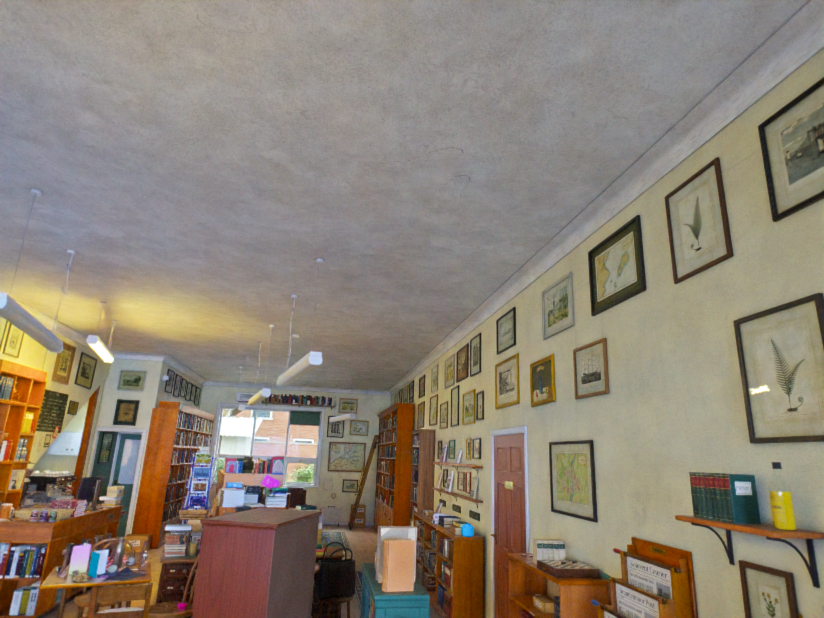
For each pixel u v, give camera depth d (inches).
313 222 164.67
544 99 104.82
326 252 188.67
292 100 108.12
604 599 128.37
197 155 129.75
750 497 86.36
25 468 272.39
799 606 79.59
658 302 120.01
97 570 163.49
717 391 99.77
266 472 261.41
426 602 102.75
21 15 89.35
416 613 101.76
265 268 207.61
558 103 105.82
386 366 421.04
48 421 318.53
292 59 96.87
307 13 86.62
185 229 173.77
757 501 86.39
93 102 111.27
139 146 126.87
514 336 209.32
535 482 179.38
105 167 137.06
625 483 127.05
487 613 216.16
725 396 97.68
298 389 562.71
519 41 90.63
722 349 99.38
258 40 92.71
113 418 393.06
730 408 96.24
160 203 156.00
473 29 88.49
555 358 171.69
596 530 138.30
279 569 128.47
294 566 138.14
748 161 96.80
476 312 255.26
